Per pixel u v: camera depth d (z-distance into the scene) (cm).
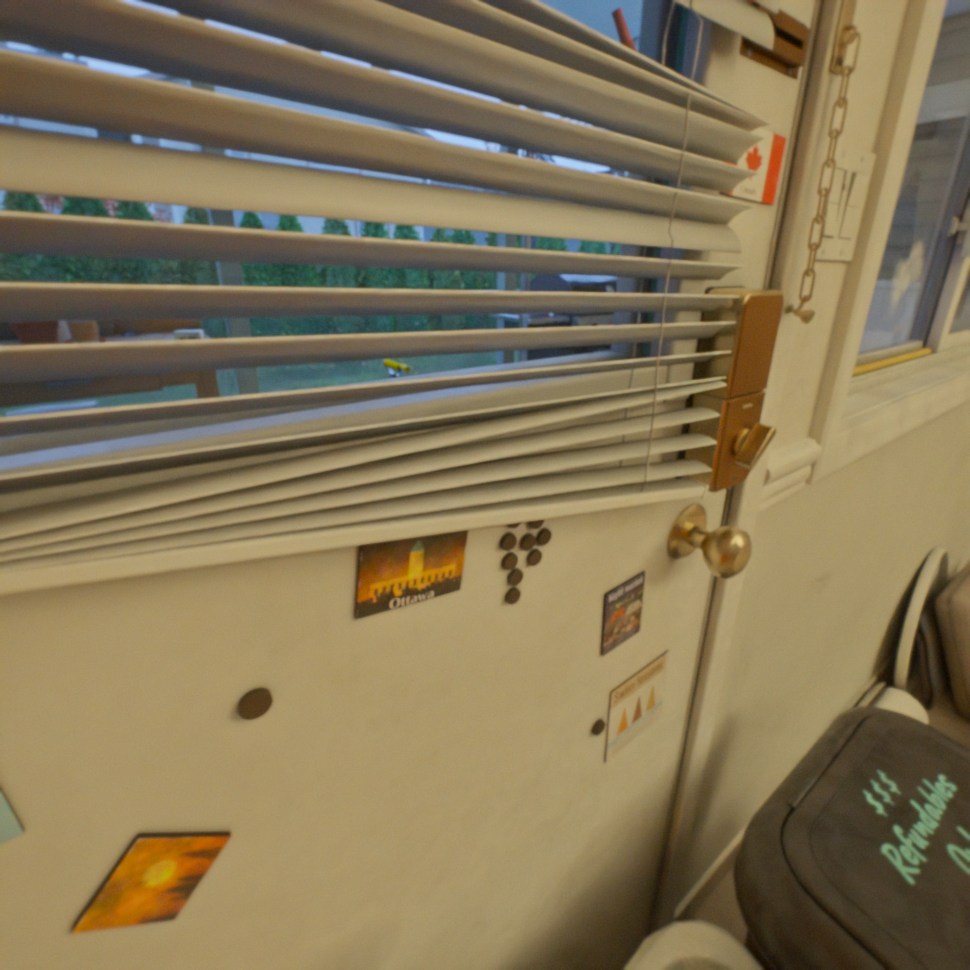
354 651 32.5
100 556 19.0
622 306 35.1
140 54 17.3
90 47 16.6
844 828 54.3
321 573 29.5
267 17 19.0
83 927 26.4
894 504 104.1
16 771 23.0
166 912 29.1
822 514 79.2
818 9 43.0
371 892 40.0
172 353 19.7
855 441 74.6
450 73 23.6
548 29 25.9
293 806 33.0
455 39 22.1
